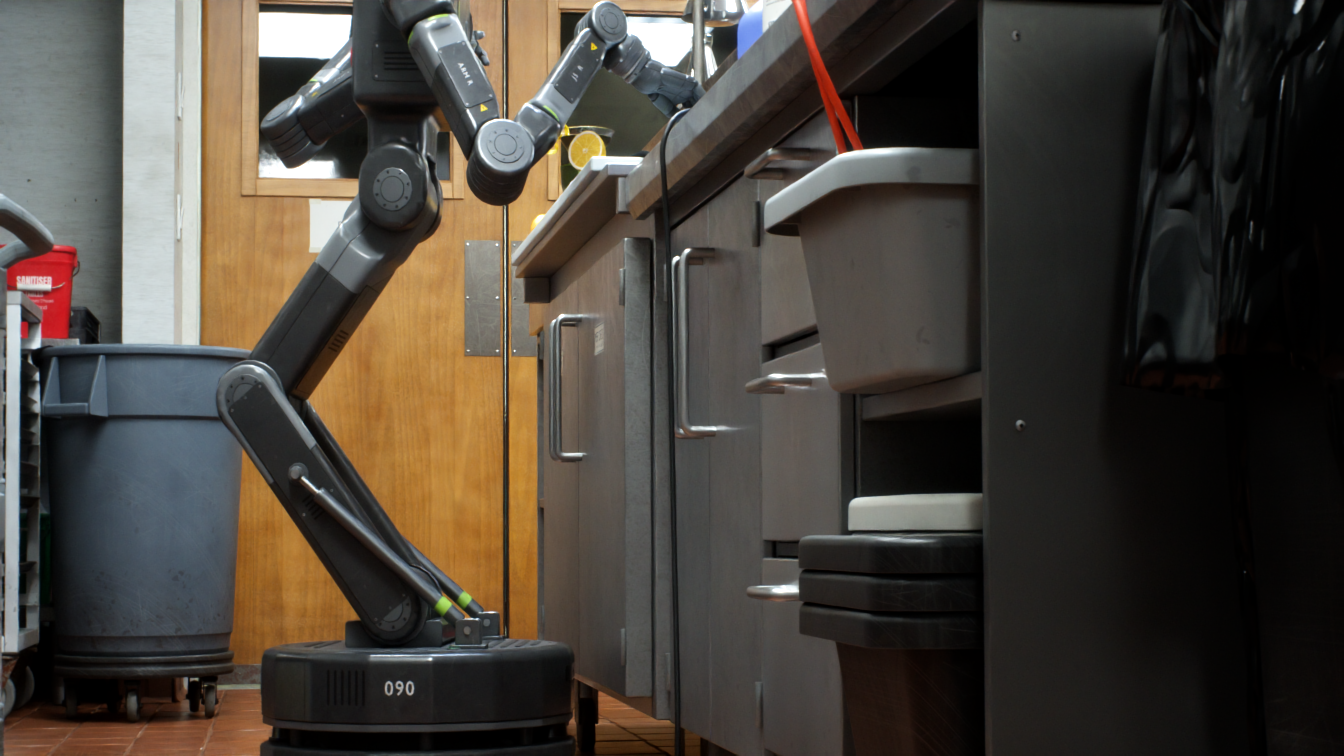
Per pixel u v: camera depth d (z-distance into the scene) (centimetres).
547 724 394.3
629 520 372.3
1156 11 213.0
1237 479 197.6
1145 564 210.8
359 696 382.5
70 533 600.3
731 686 318.2
